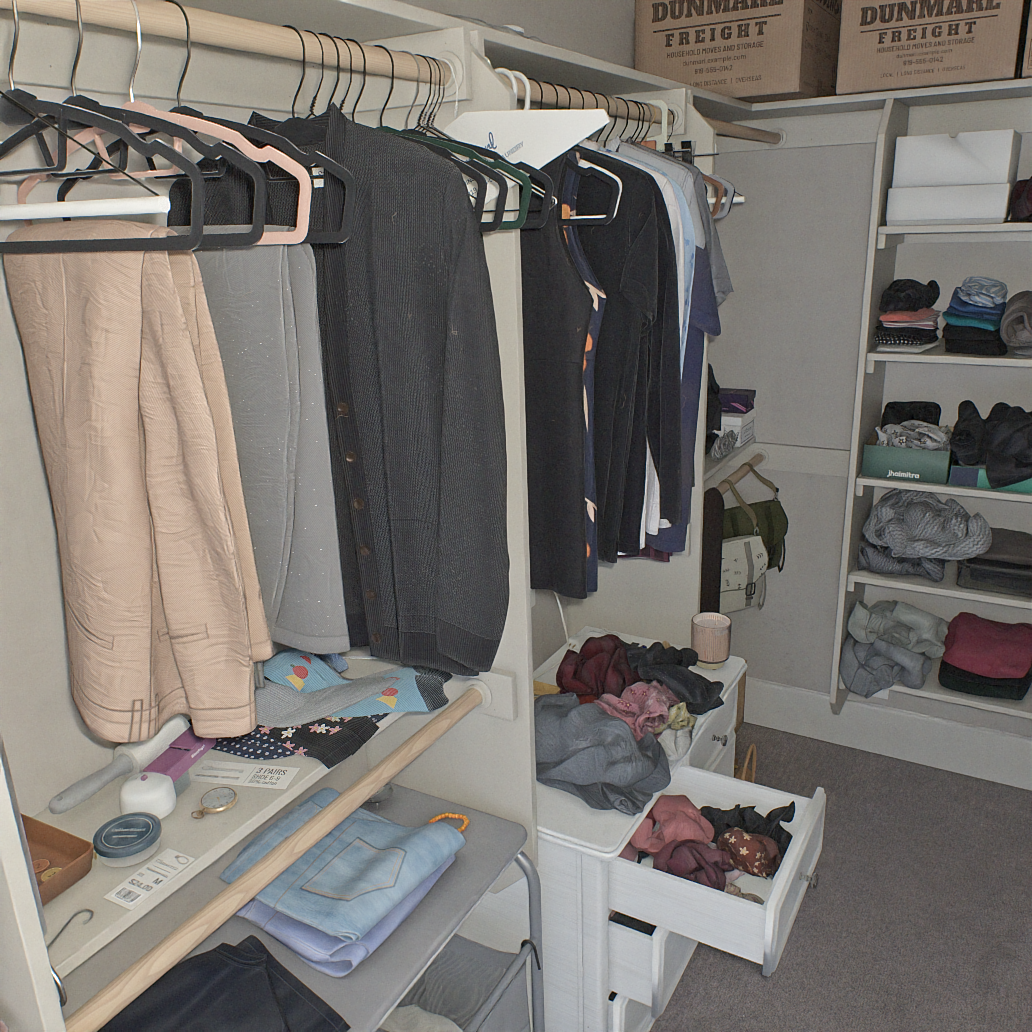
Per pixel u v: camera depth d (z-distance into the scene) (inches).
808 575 125.28
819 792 73.22
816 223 111.94
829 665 127.50
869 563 107.62
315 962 53.13
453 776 69.38
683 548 70.79
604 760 69.71
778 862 70.94
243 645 37.16
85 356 34.02
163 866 44.19
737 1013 86.86
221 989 50.78
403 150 39.90
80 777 50.72
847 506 104.72
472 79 52.37
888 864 105.69
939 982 89.49
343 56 44.10
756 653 132.58
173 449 35.73
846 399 116.11
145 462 37.78
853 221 109.81
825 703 128.83
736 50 93.99
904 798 117.29
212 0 43.18
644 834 71.59
